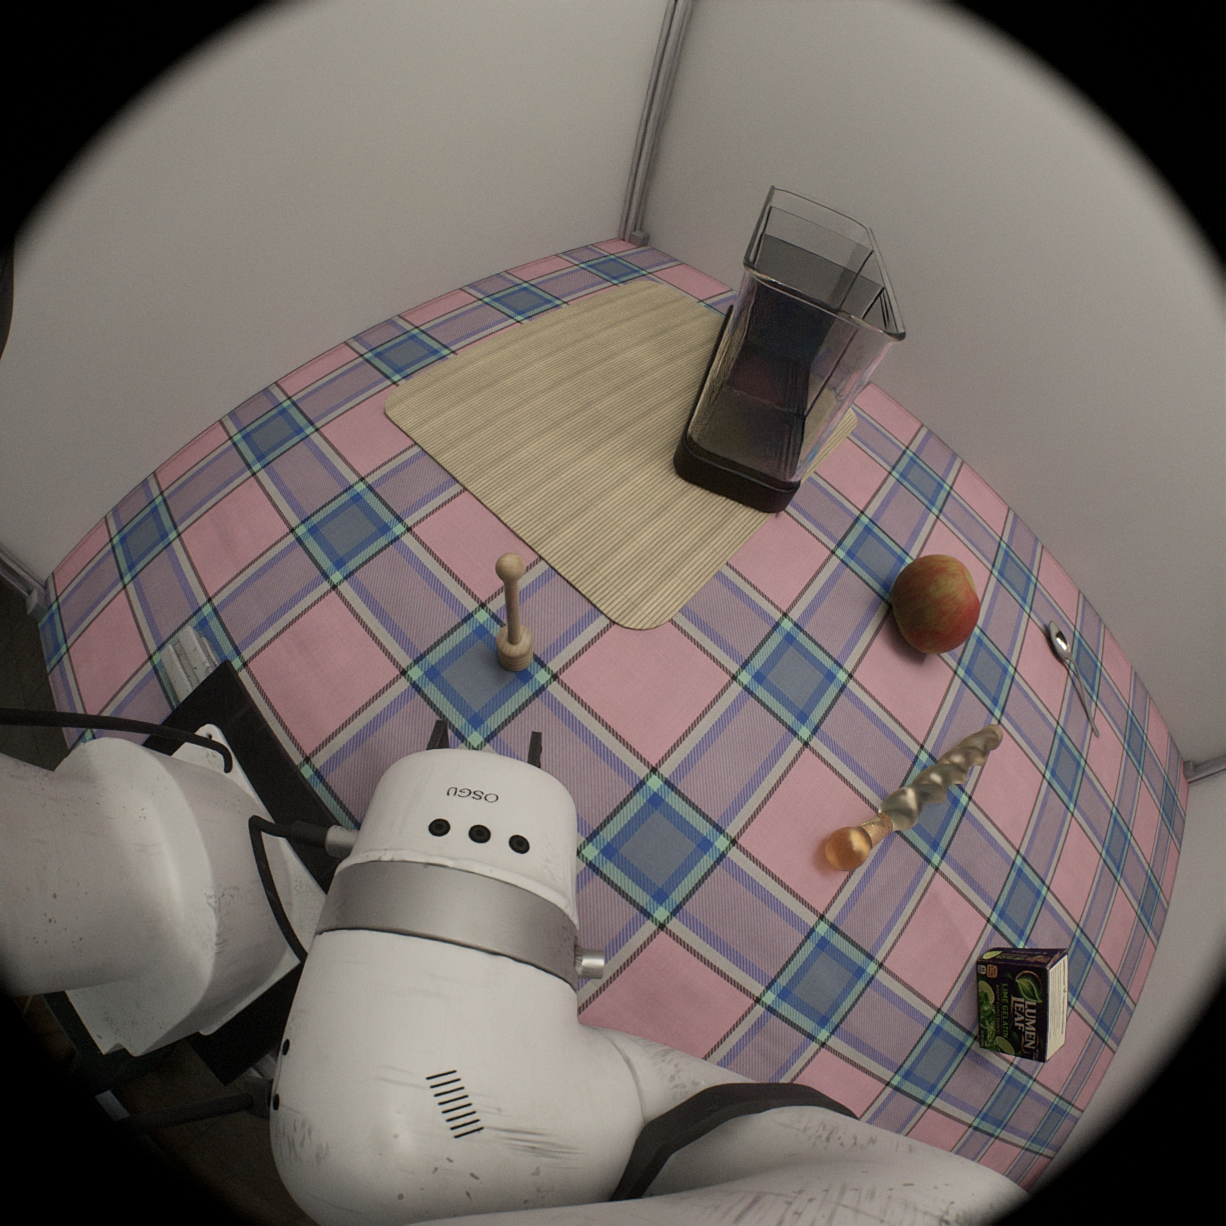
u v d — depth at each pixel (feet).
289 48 0.376
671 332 1.481
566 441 1.198
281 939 0.538
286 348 1.132
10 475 0.548
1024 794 0.997
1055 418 1.123
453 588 1.002
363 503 1.054
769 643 1.059
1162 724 1.223
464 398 1.219
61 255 0.355
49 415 0.586
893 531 1.273
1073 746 1.087
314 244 0.937
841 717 1.012
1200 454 0.702
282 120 0.555
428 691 0.908
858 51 0.647
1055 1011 0.537
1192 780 1.105
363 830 0.452
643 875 0.828
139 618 0.842
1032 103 0.427
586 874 0.816
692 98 1.123
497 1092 0.227
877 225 1.140
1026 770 1.028
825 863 0.875
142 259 0.564
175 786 0.438
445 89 0.764
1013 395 1.202
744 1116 0.231
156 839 0.395
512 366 1.297
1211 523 0.762
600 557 1.072
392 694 0.893
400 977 0.272
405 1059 0.219
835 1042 0.710
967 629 0.962
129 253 0.521
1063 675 1.190
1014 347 1.091
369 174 0.872
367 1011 0.243
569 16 0.692
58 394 0.581
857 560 1.201
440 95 0.774
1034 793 1.002
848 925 0.824
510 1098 0.228
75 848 0.251
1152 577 1.073
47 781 0.262
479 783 0.490
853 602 1.143
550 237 1.558
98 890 0.259
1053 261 0.787
